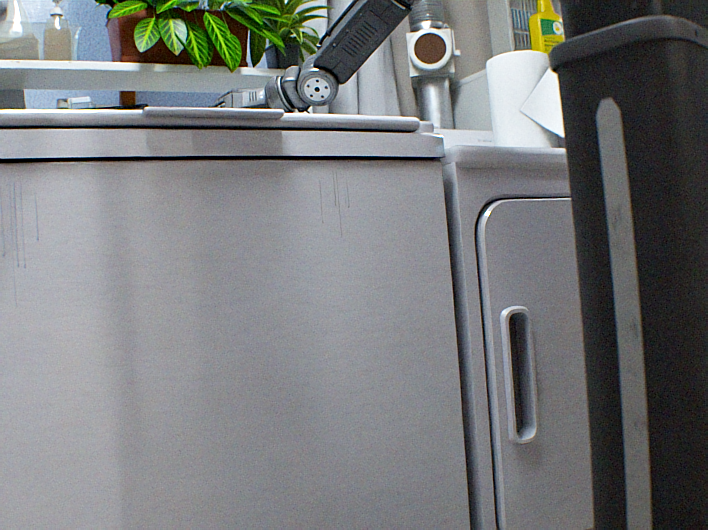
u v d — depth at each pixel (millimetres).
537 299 1139
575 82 531
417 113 2437
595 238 525
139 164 883
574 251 1182
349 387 992
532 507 1110
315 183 989
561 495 1139
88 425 835
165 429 876
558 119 1557
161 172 895
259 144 952
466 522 1064
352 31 1123
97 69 1695
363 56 1149
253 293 939
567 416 1153
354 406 993
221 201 928
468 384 1093
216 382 909
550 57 555
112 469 843
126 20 1751
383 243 1030
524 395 1135
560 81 548
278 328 951
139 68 1741
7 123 812
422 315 1052
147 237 882
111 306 857
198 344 902
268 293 948
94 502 831
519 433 1130
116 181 869
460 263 1095
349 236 1007
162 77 1812
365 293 1012
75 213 845
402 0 1082
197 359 900
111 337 855
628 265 505
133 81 1819
